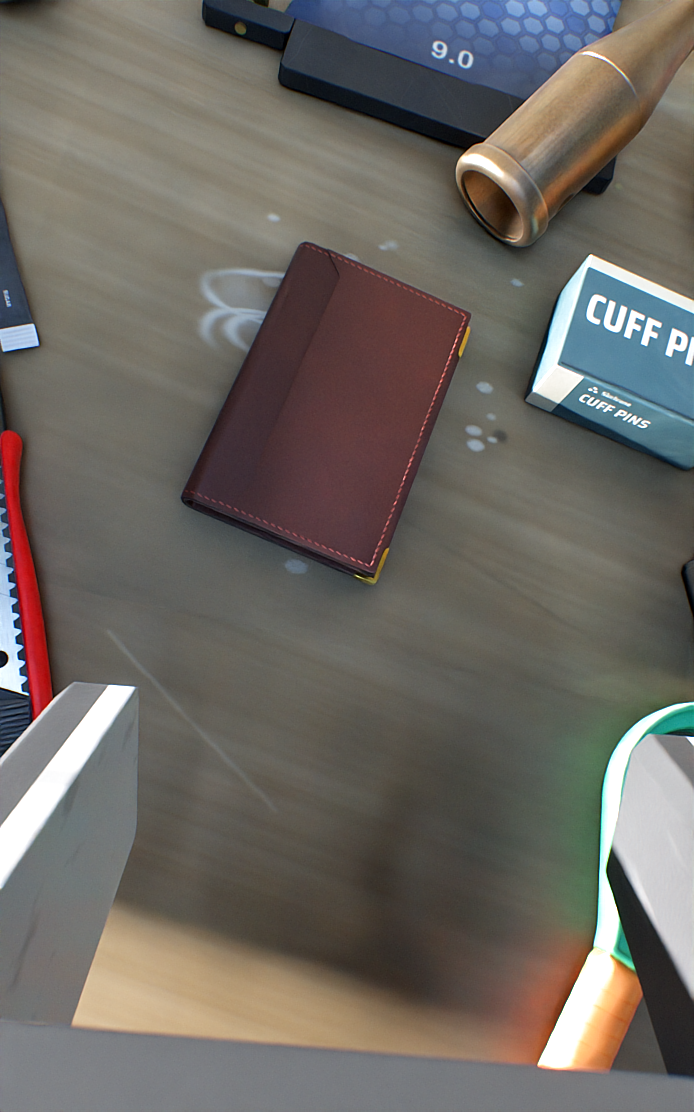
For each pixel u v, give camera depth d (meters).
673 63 0.332
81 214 0.323
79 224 0.322
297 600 0.299
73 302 0.313
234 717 0.284
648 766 0.095
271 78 0.356
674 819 0.086
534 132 0.317
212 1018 0.259
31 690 0.262
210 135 0.343
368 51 0.355
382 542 0.296
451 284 0.346
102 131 0.335
